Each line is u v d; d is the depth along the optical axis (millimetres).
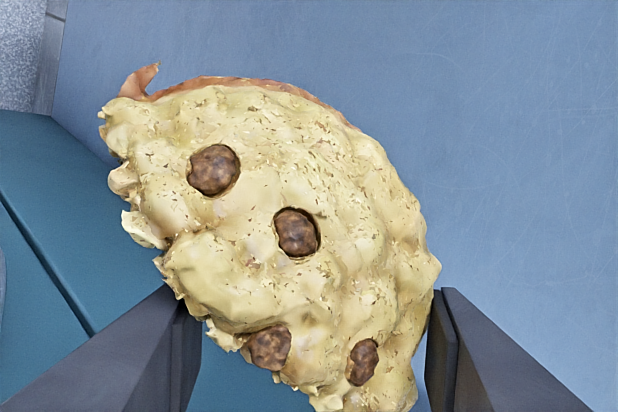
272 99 201
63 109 986
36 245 553
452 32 411
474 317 195
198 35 672
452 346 186
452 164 402
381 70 458
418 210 205
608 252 322
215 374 412
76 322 441
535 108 360
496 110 380
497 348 177
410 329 207
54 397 143
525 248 358
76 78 953
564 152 345
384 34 459
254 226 187
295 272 186
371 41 468
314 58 518
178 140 193
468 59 399
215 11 649
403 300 203
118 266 539
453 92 406
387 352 204
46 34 1087
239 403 387
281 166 190
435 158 413
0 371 374
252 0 597
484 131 386
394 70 448
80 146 879
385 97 452
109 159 829
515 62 373
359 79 475
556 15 355
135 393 150
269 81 209
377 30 464
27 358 391
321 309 185
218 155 189
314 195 191
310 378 188
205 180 188
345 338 192
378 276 195
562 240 341
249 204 189
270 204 189
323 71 508
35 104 1102
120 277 520
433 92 419
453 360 186
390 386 203
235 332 186
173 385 187
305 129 197
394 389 203
